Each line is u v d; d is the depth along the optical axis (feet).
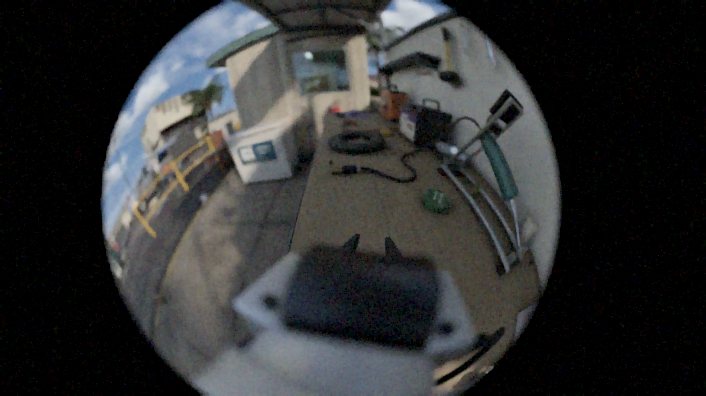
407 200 0.972
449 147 1.481
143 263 2.897
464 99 1.012
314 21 2.486
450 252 0.624
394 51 2.215
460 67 0.732
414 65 1.777
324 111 6.374
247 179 6.905
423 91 1.924
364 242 0.775
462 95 1.012
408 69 2.075
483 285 0.403
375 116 3.380
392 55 2.435
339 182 1.204
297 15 1.831
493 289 0.348
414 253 0.676
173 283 2.780
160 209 7.350
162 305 1.795
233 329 2.210
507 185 0.445
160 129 16.479
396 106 2.529
